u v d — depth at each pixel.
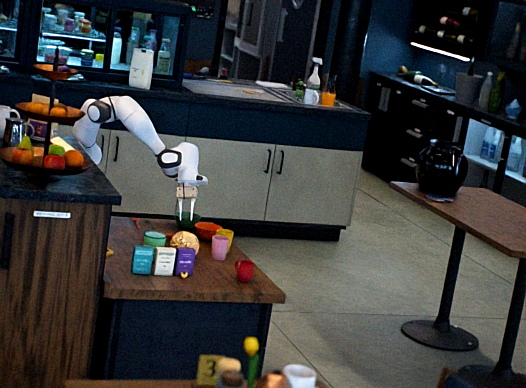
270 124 6.850
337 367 5.060
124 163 6.598
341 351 5.274
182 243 4.397
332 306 5.932
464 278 6.906
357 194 8.898
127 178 6.629
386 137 9.533
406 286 6.529
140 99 6.525
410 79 9.552
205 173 6.792
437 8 9.655
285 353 5.131
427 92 8.864
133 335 4.069
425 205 5.352
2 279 3.851
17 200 3.796
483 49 8.918
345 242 7.322
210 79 7.494
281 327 5.475
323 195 7.110
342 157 7.085
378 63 9.949
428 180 5.539
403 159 9.145
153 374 4.138
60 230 3.875
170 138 6.655
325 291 6.178
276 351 5.138
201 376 2.676
